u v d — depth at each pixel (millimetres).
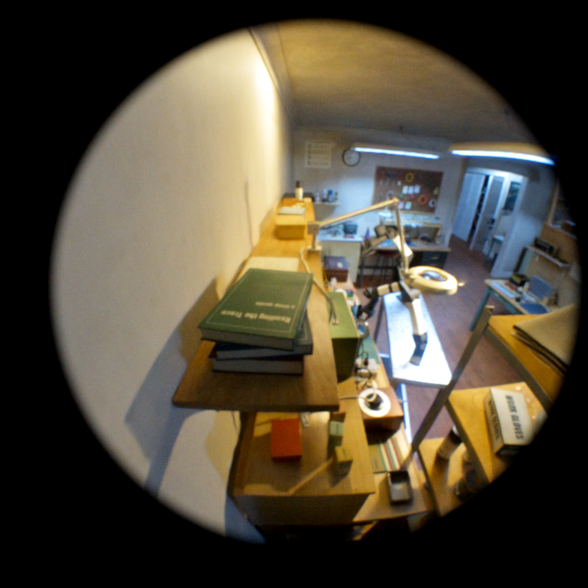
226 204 560
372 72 1124
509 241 4265
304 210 1265
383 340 2867
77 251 167
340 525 925
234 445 623
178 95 299
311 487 536
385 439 958
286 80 1298
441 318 3312
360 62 1003
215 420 491
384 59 934
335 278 2218
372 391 1037
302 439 648
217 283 515
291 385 354
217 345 345
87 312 180
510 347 528
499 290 2529
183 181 348
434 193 3787
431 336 1527
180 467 323
